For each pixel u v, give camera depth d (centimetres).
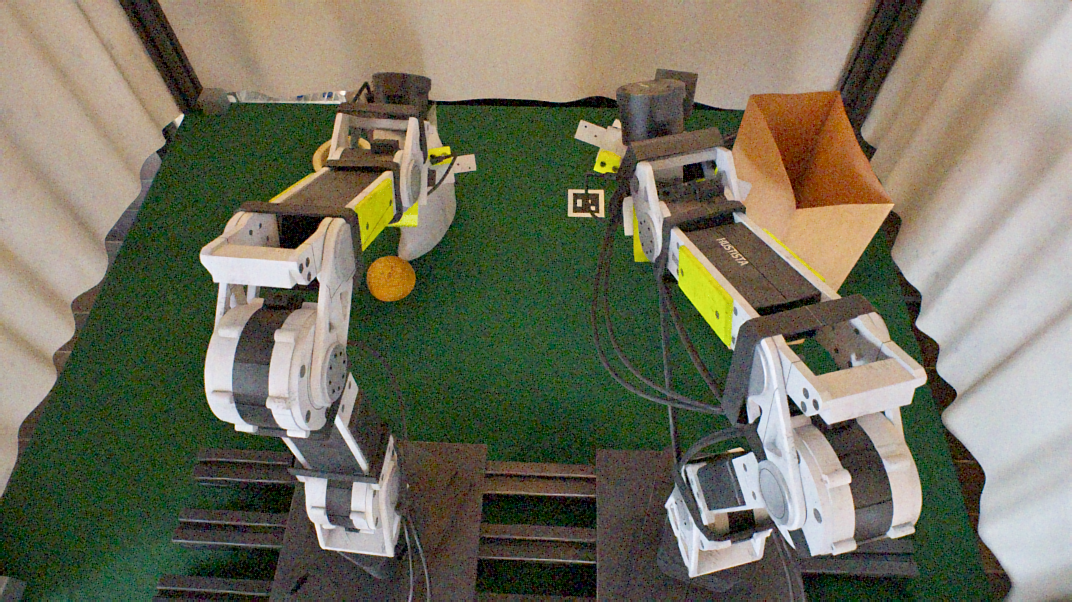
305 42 116.4
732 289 44.7
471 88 121.8
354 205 49.9
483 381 92.1
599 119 120.2
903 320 96.2
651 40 110.0
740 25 107.0
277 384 42.2
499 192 111.0
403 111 62.8
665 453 80.2
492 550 75.9
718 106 121.2
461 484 78.6
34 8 90.3
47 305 92.2
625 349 94.4
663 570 72.1
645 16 106.4
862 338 40.2
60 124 94.8
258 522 78.1
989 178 81.3
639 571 72.9
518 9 108.0
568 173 113.1
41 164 92.7
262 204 47.2
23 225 88.6
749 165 81.5
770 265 47.1
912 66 102.1
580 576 78.0
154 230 108.0
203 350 95.6
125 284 102.2
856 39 109.6
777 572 73.5
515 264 102.9
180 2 110.4
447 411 89.8
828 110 81.5
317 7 110.8
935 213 91.5
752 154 80.4
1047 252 71.0
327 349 44.9
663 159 56.0
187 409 90.5
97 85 103.5
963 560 78.0
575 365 93.2
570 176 112.7
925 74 96.5
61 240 94.2
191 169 115.3
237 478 81.0
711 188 54.4
